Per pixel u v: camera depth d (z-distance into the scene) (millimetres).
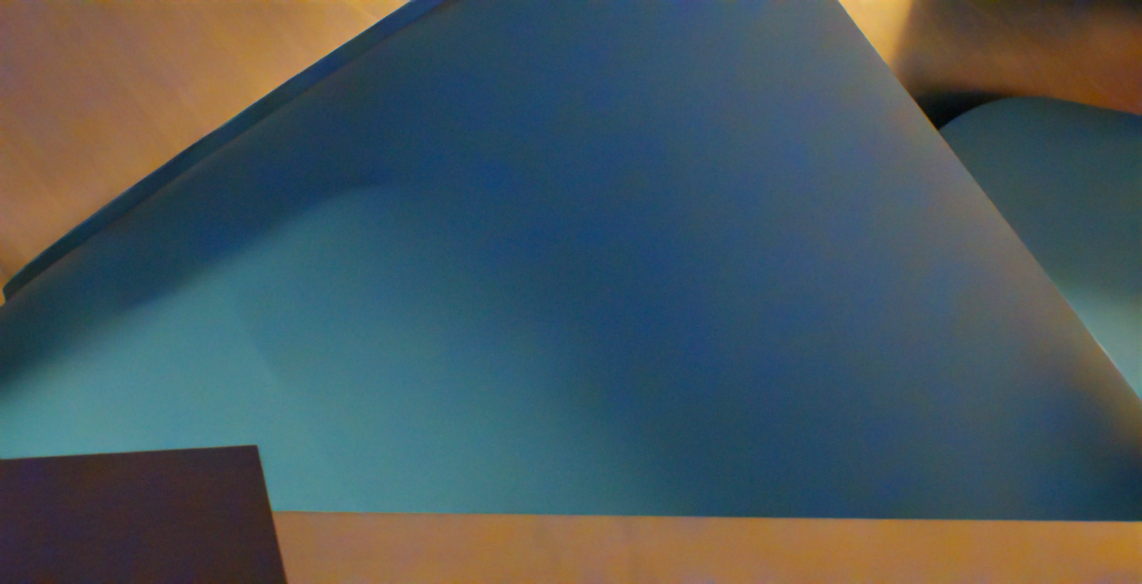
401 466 147
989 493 150
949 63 521
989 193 492
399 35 151
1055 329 164
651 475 146
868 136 158
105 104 458
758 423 147
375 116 148
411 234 147
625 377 146
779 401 148
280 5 467
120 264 151
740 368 148
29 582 105
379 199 147
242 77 467
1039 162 489
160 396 150
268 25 467
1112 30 534
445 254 147
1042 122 503
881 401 150
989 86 526
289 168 148
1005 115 511
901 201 157
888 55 516
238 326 148
